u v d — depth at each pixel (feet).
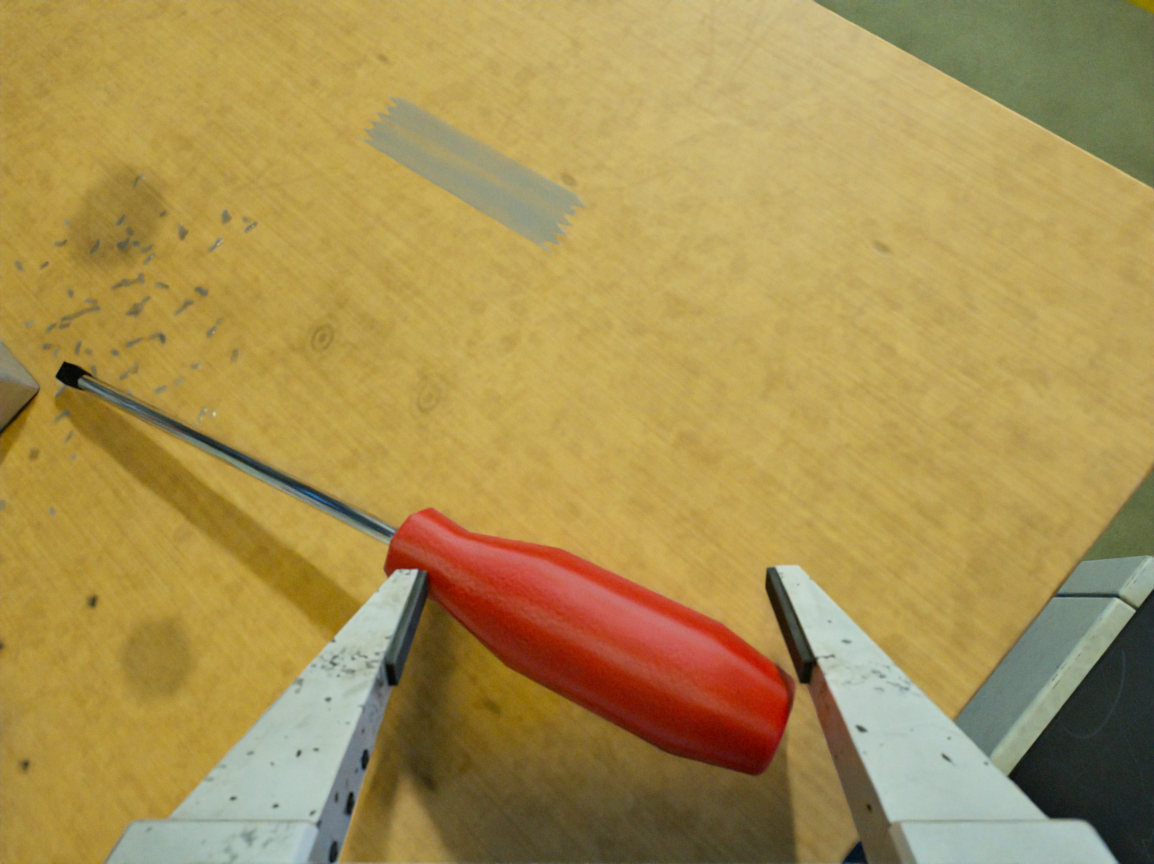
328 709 0.428
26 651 0.700
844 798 0.553
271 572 0.677
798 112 0.699
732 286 0.667
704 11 0.744
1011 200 0.642
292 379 0.722
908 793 0.362
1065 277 0.618
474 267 0.718
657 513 0.629
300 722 0.419
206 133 0.818
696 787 0.572
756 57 0.721
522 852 0.582
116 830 0.643
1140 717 0.888
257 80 0.824
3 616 0.714
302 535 0.680
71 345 0.779
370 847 0.603
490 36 0.783
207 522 0.701
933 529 0.588
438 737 0.615
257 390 0.726
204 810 0.363
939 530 0.587
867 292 0.645
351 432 0.697
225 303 0.758
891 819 0.348
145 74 0.856
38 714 0.682
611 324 0.679
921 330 0.628
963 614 0.570
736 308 0.662
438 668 0.629
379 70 0.797
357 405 0.703
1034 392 0.600
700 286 0.673
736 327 0.657
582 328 0.683
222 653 0.666
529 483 0.655
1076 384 0.596
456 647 0.631
